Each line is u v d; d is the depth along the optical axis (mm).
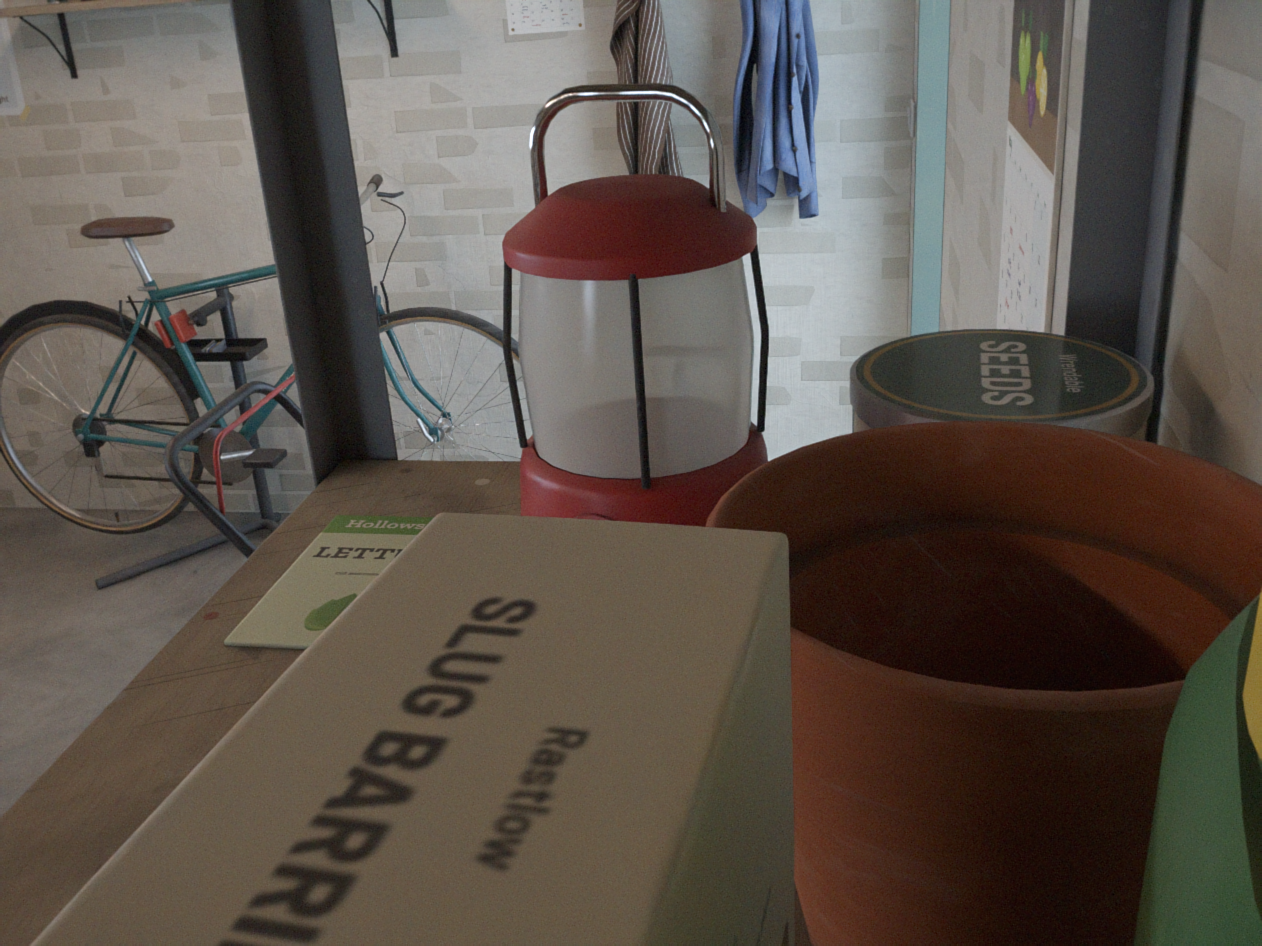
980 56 1452
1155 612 336
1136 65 562
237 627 536
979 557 365
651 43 3053
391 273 3572
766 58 2997
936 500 367
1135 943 134
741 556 182
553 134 3322
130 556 3751
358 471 701
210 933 116
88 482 4070
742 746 153
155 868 125
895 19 3052
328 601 553
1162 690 230
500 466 694
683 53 3176
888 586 366
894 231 3270
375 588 179
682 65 3189
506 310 522
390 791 135
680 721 144
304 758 141
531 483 528
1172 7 543
